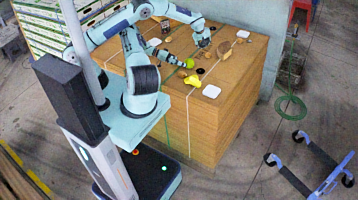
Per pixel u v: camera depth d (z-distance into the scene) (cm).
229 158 210.3
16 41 341.6
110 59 185.5
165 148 210.5
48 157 220.8
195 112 158.5
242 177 196.6
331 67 287.9
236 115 189.5
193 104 154.4
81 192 194.8
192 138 180.0
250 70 177.7
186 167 207.3
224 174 200.0
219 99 148.4
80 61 96.5
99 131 103.8
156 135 210.0
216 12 219.4
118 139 104.1
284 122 232.7
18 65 339.9
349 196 171.5
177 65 174.1
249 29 211.4
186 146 192.5
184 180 198.9
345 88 259.7
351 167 189.7
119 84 127.3
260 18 198.3
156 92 101.6
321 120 230.3
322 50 314.9
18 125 252.3
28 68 330.1
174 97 160.8
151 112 111.6
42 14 197.7
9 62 349.8
